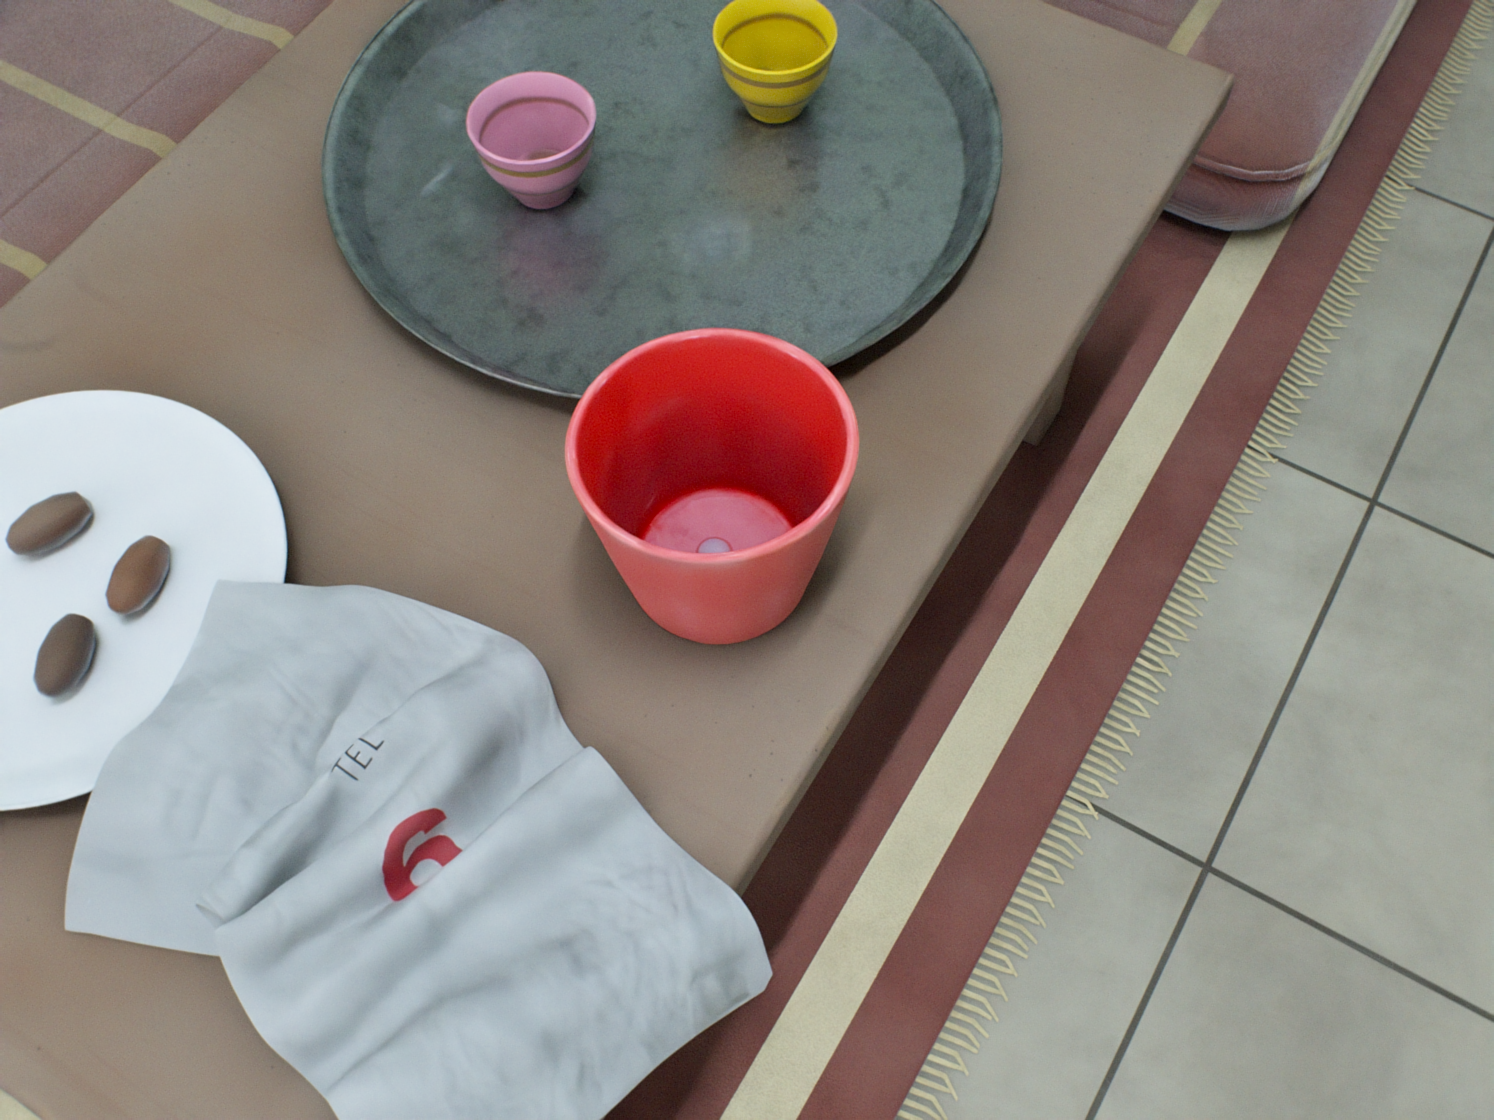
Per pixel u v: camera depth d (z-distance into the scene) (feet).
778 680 1.945
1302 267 3.547
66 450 2.105
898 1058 2.631
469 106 2.483
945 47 2.486
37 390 2.202
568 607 2.004
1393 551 3.168
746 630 1.920
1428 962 2.722
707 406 1.939
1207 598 3.112
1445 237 3.617
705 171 2.400
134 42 3.552
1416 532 3.191
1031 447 3.291
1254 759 2.931
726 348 1.857
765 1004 2.682
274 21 3.564
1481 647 3.049
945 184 2.379
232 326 2.259
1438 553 3.164
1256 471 3.275
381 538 2.063
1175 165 2.406
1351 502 3.232
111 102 3.445
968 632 3.060
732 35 2.407
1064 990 2.707
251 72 3.481
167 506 2.067
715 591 1.759
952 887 2.788
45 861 1.831
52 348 2.242
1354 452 3.298
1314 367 3.419
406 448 2.139
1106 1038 2.662
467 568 2.037
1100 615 3.076
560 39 2.564
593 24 2.583
